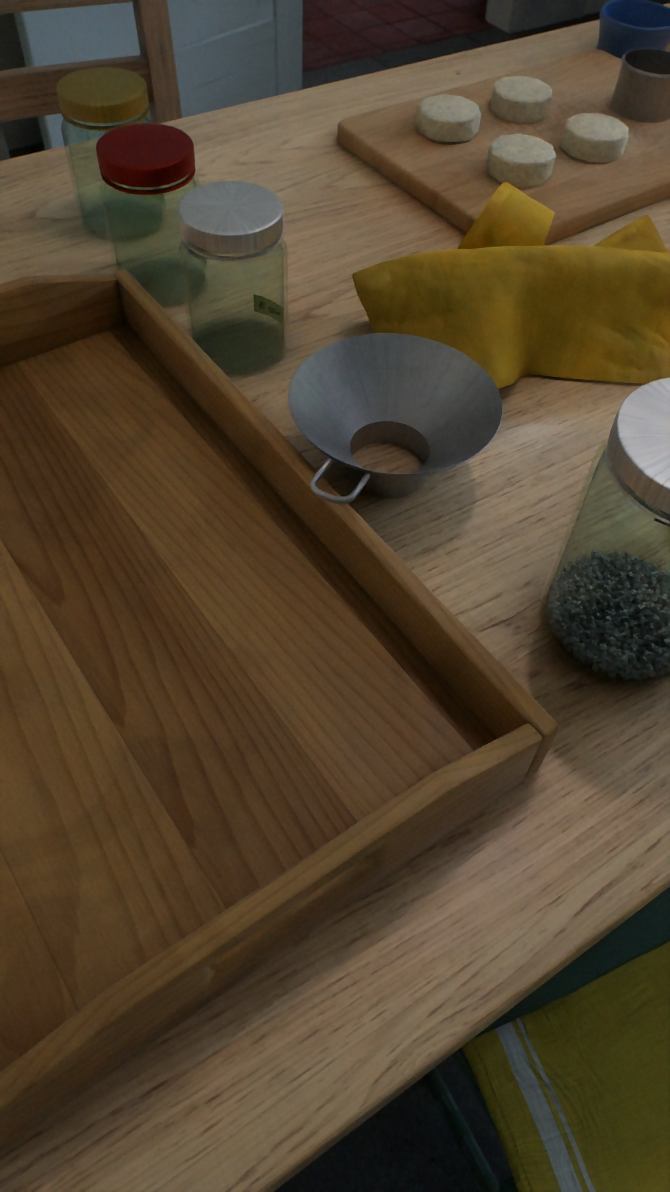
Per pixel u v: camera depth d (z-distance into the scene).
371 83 0.906
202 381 0.544
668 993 0.659
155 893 0.373
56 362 0.590
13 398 0.565
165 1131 0.327
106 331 0.613
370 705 0.434
